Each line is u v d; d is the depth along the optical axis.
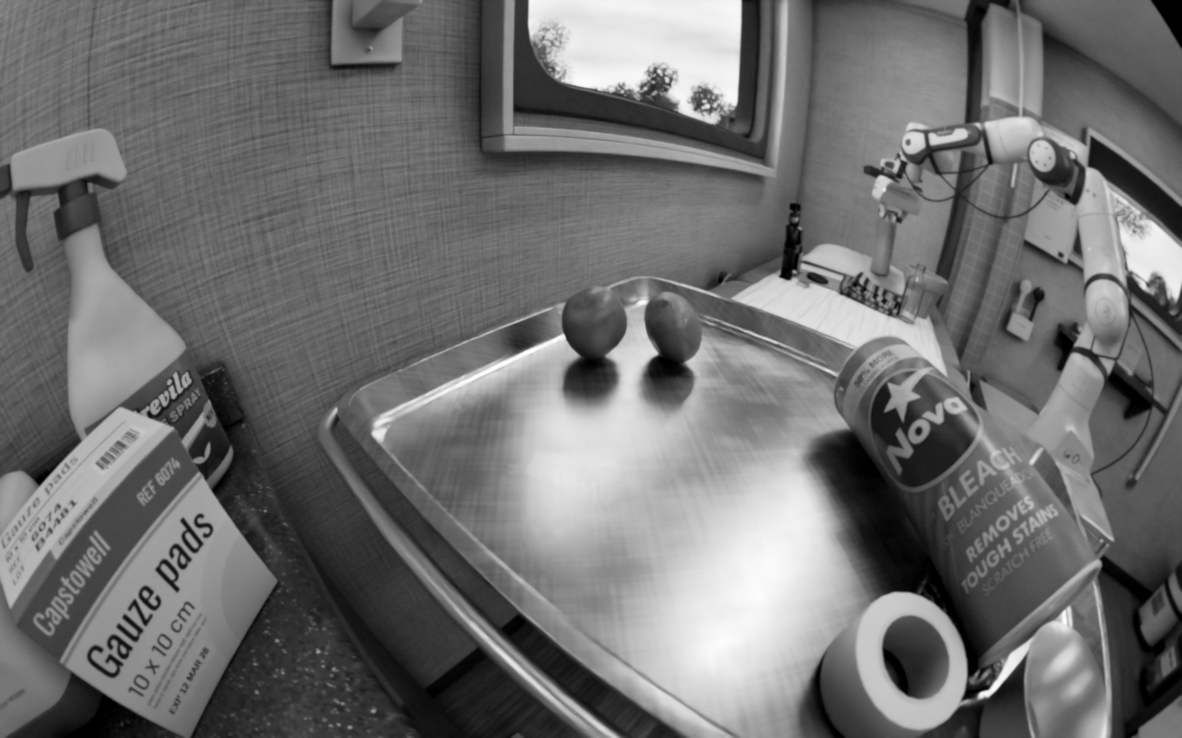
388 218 0.347
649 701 0.088
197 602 0.117
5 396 0.094
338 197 0.299
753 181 0.989
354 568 0.487
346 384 0.389
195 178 0.192
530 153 0.435
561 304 0.312
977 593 0.086
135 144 0.135
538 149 0.391
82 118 0.083
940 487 0.119
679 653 0.121
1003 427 0.193
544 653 0.933
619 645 0.125
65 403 0.152
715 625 0.129
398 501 0.509
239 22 0.143
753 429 0.227
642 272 0.735
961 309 1.006
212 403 0.263
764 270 1.035
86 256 0.104
